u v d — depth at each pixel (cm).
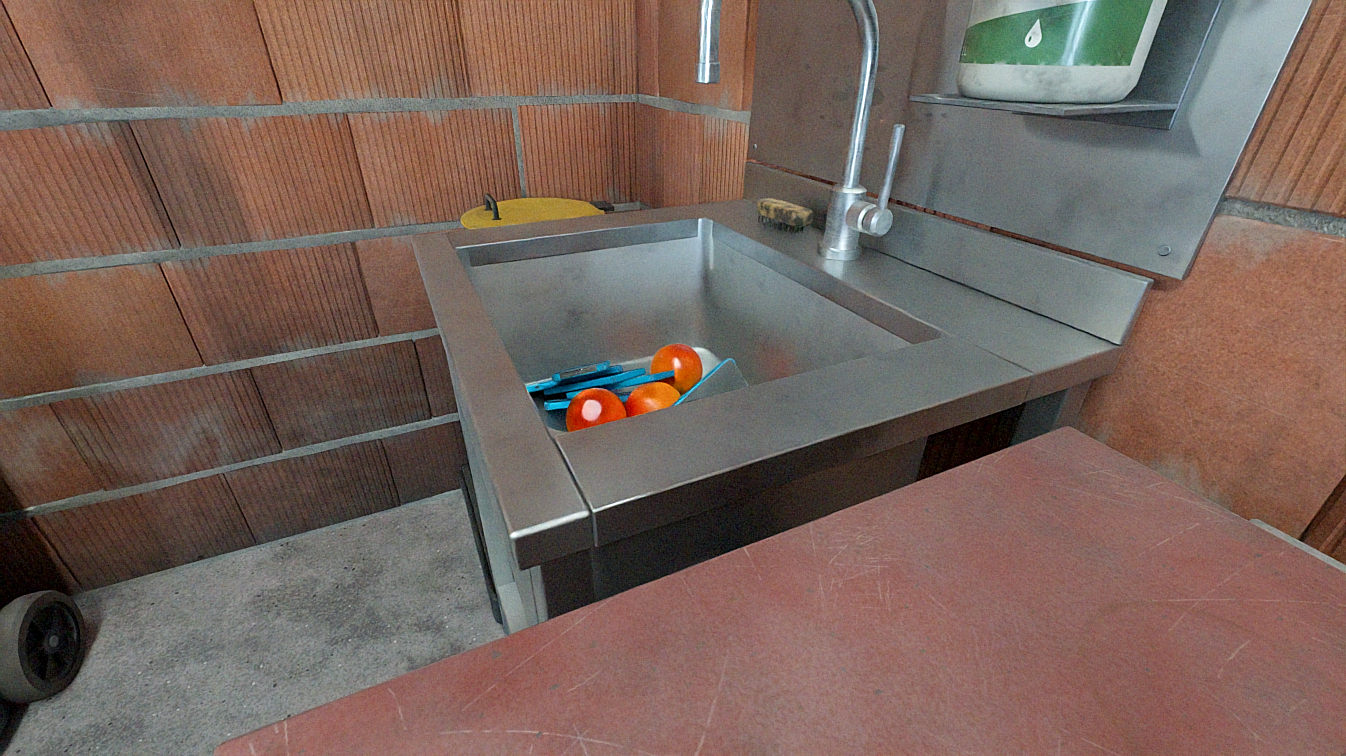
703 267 93.2
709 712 20.8
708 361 97.0
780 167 93.2
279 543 147.5
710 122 109.4
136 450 123.9
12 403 111.1
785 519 53.0
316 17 105.0
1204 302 47.2
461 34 116.3
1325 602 25.1
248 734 20.1
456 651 121.4
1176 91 44.9
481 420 40.8
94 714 109.7
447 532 151.1
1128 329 50.7
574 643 23.2
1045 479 32.1
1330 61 38.4
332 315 128.6
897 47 67.4
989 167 60.4
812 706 21.0
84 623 120.9
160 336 116.5
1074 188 53.4
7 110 93.8
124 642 122.9
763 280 80.1
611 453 37.6
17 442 114.4
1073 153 52.9
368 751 19.6
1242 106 42.0
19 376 109.7
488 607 131.0
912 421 42.6
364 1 106.9
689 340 99.6
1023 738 20.1
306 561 142.4
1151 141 47.4
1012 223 59.5
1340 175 39.0
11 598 126.4
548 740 19.9
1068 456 34.0
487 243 77.4
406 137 119.3
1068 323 54.9
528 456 37.3
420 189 124.8
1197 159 45.0
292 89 108.2
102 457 121.7
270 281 120.5
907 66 66.8
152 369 118.5
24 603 107.9
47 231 102.4
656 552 47.3
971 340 52.4
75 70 94.9
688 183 122.4
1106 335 52.1
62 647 115.6
